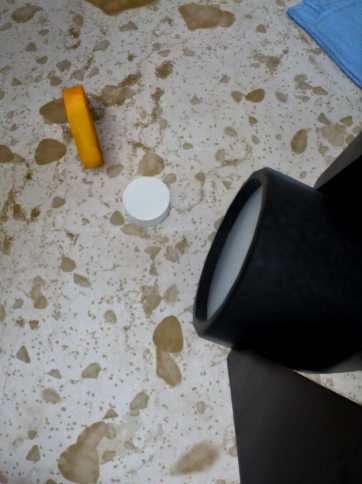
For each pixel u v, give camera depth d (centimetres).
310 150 47.5
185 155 47.1
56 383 40.1
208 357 41.0
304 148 47.6
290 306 7.7
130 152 47.2
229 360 9.4
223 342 8.8
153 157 47.0
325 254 7.7
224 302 7.9
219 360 41.0
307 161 47.1
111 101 49.1
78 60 51.0
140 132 47.9
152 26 52.7
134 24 52.8
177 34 52.2
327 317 7.7
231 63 50.9
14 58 51.3
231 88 49.8
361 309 7.8
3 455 37.8
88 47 51.6
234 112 48.8
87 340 41.4
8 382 40.0
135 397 39.9
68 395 39.8
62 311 42.1
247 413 6.1
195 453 38.4
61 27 52.7
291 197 8.1
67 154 47.1
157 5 53.9
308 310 7.7
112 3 54.0
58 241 44.2
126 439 38.7
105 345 41.3
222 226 11.2
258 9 53.9
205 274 11.1
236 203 10.8
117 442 38.6
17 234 44.4
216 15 53.4
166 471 37.8
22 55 51.4
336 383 40.3
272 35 52.5
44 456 38.0
